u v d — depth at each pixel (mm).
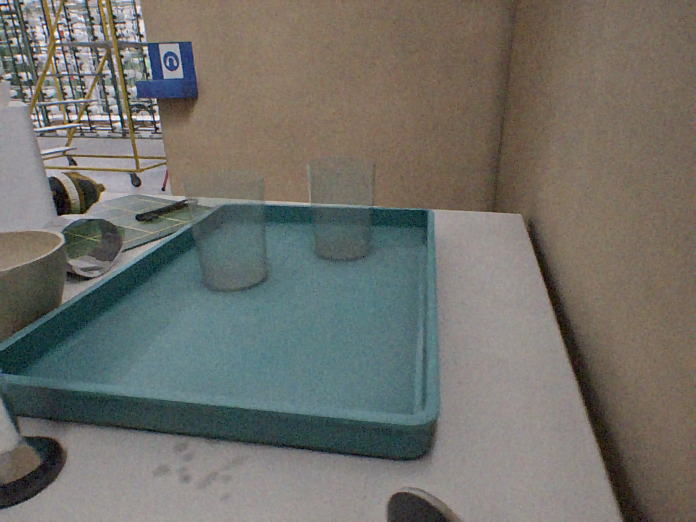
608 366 265
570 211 390
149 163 5257
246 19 1346
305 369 296
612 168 288
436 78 1275
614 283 267
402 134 1354
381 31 1266
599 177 314
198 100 1477
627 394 234
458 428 250
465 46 1228
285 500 210
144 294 402
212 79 1440
